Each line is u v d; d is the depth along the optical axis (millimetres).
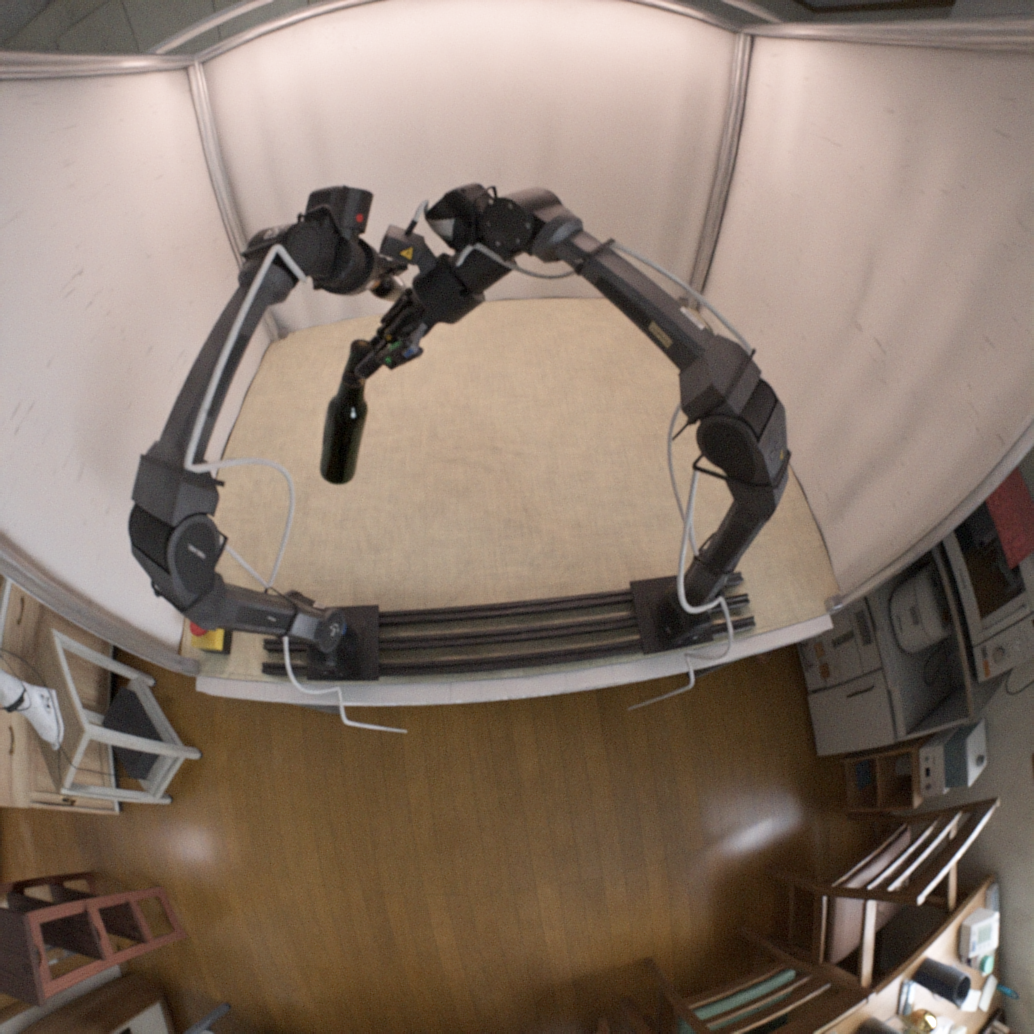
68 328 300
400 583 713
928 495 427
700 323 308
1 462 199
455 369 983
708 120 601
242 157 567
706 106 561
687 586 509
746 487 330
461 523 771
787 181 546
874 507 579
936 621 685
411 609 690
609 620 658
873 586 554
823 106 289
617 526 766
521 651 655
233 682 611
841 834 932
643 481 816
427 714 1325
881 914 397
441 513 782
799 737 1208
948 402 351
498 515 779
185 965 477
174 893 737
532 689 627
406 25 353
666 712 1314
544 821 1136
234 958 616
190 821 989
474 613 666
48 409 296
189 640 640
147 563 248
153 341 561
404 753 1253
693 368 309
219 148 506
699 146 686
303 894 917
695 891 939
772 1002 325
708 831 1068
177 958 486
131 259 414
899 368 453
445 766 1235
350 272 361
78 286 290
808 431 765
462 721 1316
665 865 1017
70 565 358
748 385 306
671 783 1181
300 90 454
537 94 584
